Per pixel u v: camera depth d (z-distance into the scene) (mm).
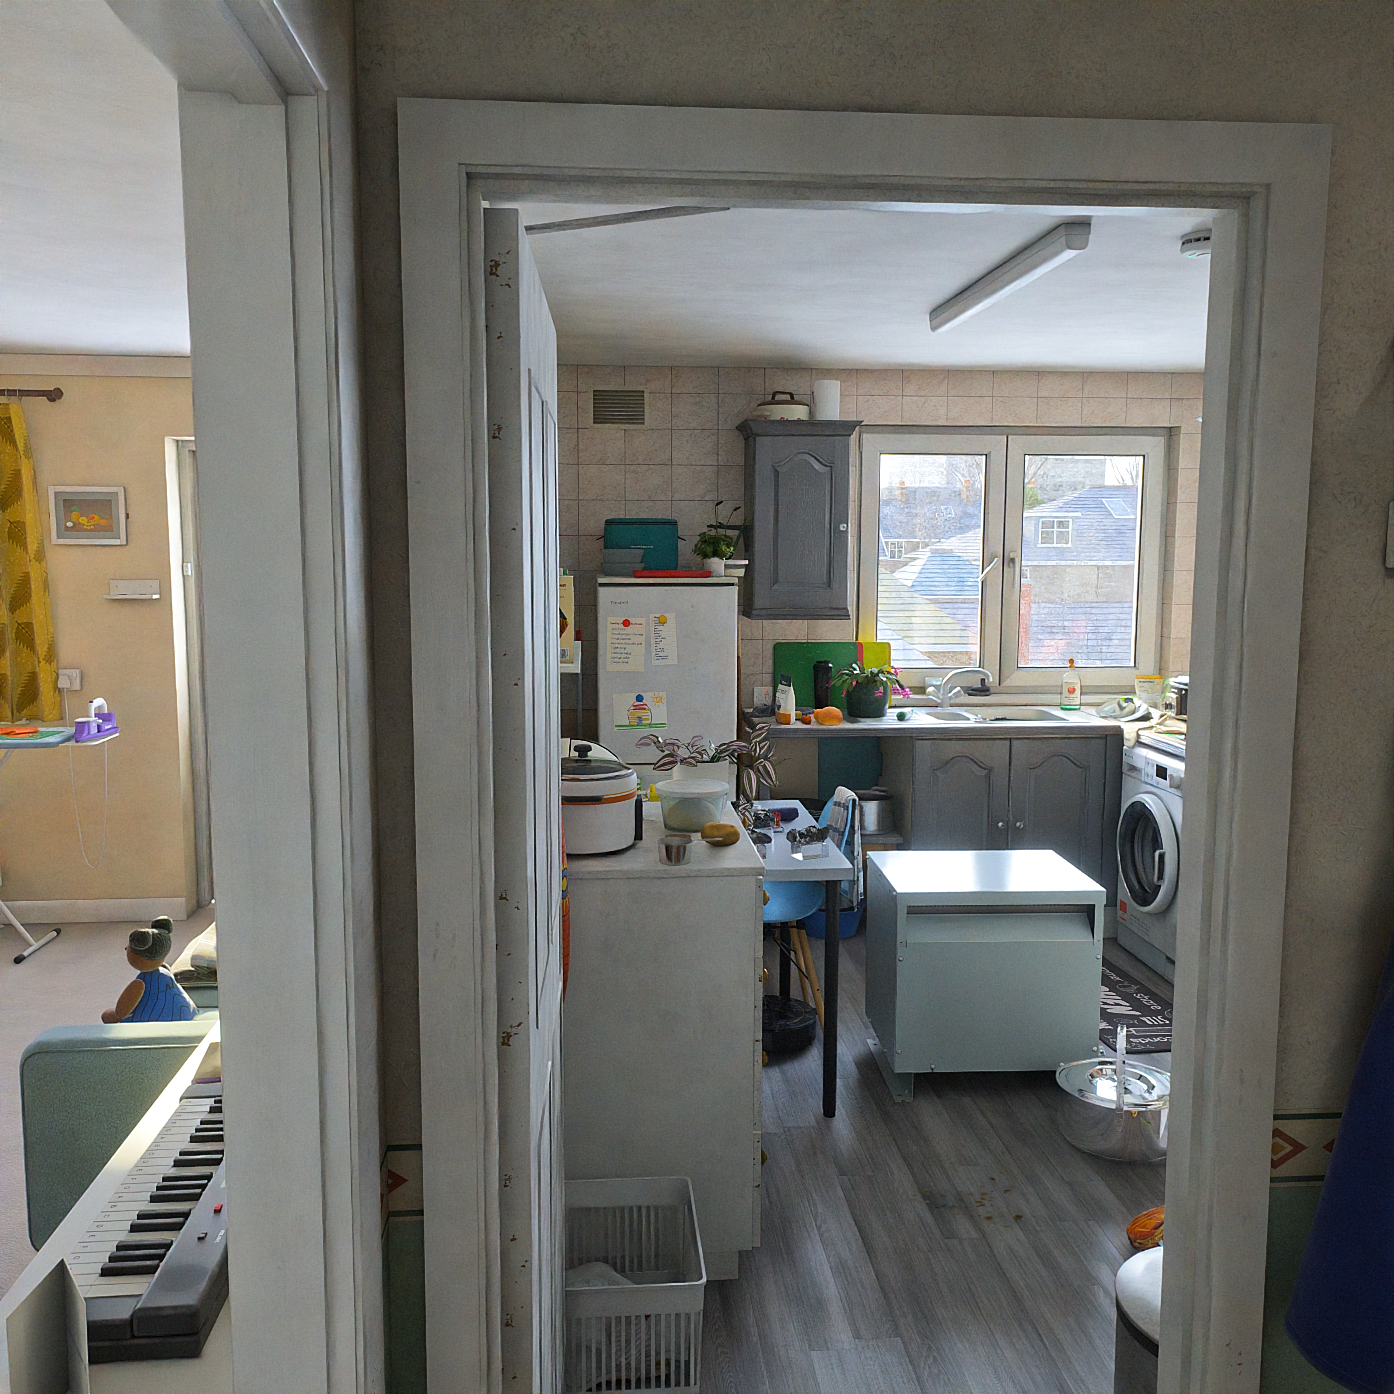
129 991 3128
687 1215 2758
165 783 5508
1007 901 3696
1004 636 5821
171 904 5556
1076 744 5200
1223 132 1271
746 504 5486
